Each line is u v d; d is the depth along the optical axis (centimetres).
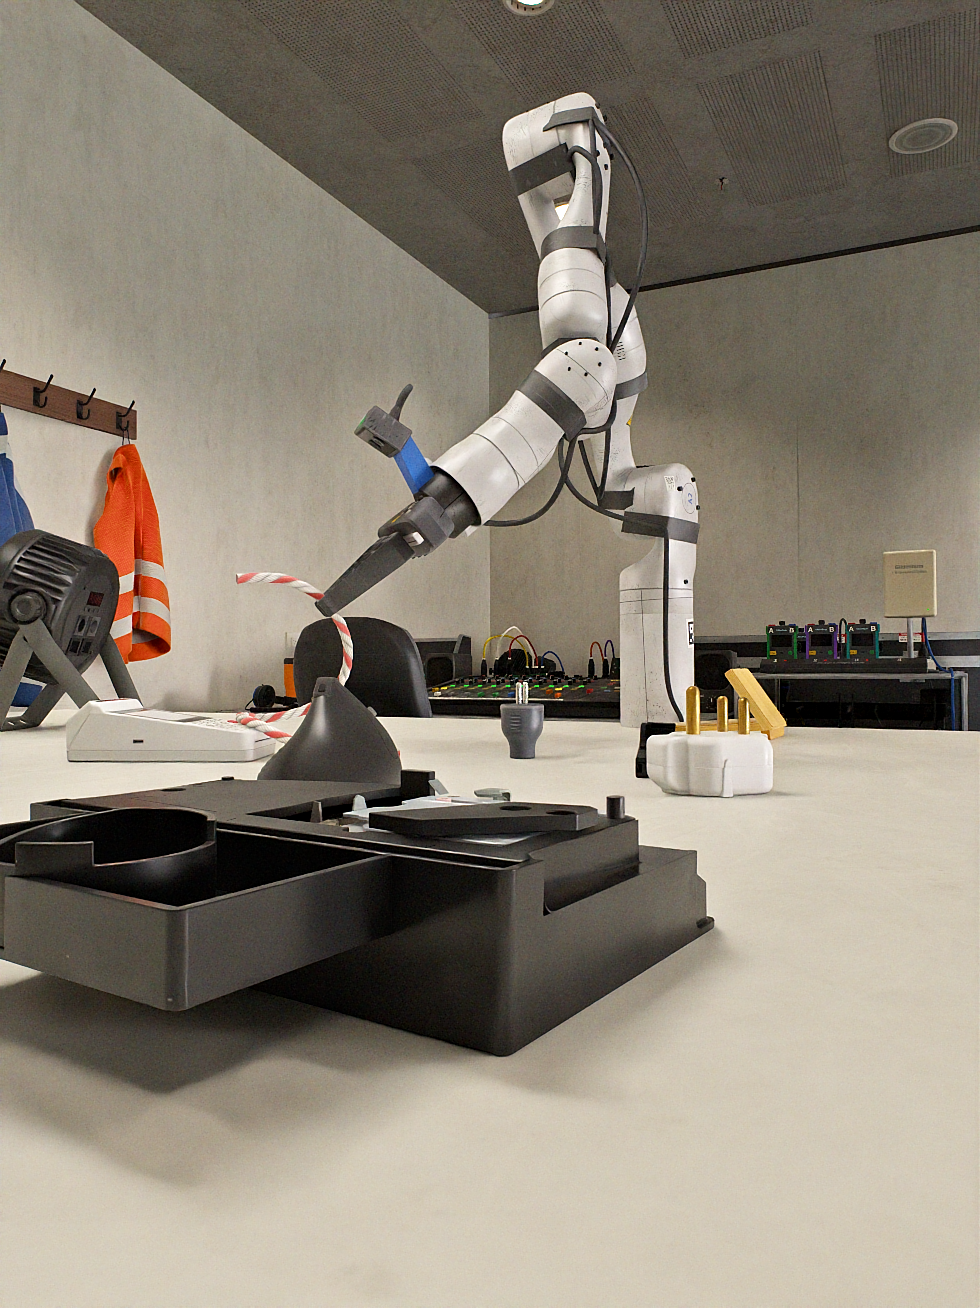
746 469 506.2
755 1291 12.4
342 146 387.1
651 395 529.0
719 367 513.1
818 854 40.3
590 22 313.3
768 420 501.6
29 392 283.3
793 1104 17.6
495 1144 16.2
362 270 449.5
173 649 336.9
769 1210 14.2
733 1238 13.5
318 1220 14.0
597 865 24.2
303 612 405.0
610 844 24.8
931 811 51.7
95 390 296.7
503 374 568.2
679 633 117.1
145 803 29.5
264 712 303.9
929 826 47.0
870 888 34.3
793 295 497.1
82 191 304.1
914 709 280.2
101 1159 15.8
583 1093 18.1
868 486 480.1
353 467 440.6
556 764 76.5
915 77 344.2
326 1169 15.4
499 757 82.4
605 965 23.2
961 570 461.7
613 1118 17.1
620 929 23.9
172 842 24.0
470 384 550.2
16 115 283.0
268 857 23.6
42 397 287.4
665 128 375.5
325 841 23.8
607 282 107.3
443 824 23.1
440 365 517.8
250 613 374.3
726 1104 17.6
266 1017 22.1
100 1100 17.9
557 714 265.6
